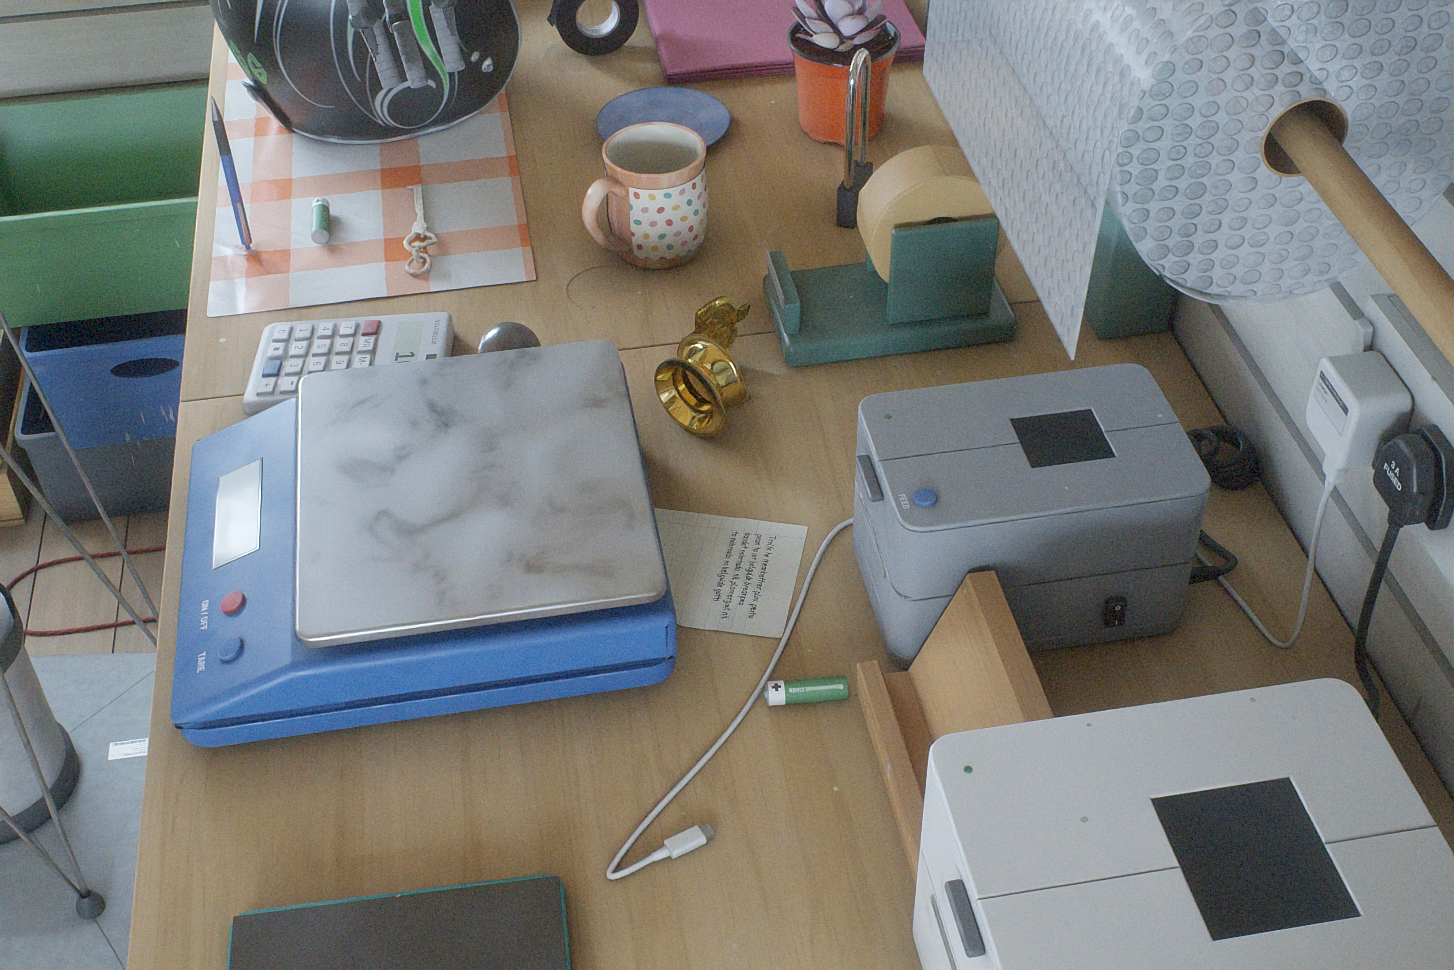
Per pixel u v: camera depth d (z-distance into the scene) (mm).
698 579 1150
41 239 2218
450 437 1129
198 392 1302
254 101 1617
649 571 1036
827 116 1530
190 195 2524
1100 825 810
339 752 1046
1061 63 1537
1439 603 1005
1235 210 1210
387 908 950
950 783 829
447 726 1060
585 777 1030
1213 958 757
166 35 2443
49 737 1883
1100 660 1094
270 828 1005
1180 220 1273
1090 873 790
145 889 975
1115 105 1236
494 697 1051
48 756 1883
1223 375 1266
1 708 1790
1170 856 797
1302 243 1121
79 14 2404
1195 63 870
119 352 2277
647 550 1050
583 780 1028
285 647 1022
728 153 1543
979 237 1277
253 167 1533
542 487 1093
